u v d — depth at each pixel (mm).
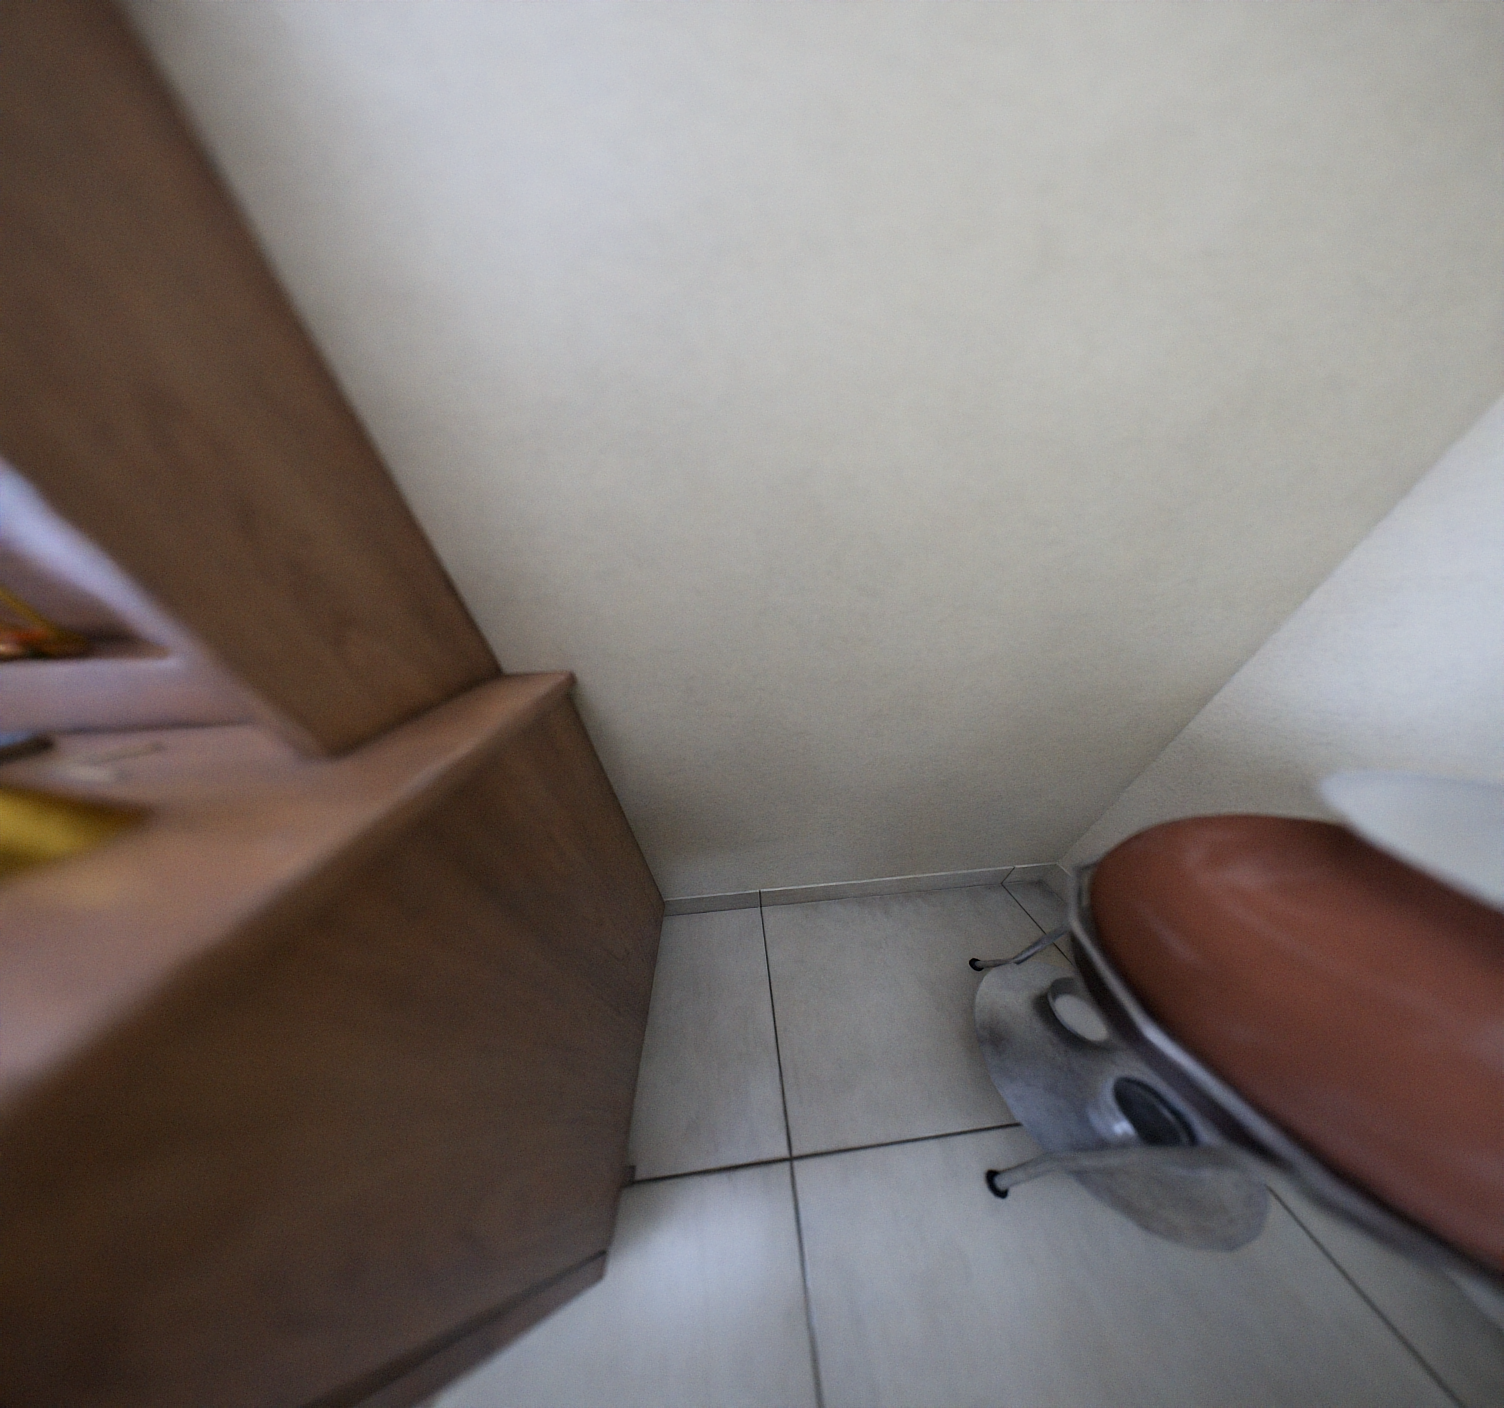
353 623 234
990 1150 468
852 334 252
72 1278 93
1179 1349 349
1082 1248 400
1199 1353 347
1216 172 222
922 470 307
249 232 200
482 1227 219
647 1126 495
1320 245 246
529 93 185
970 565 364
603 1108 390
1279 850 238
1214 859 251
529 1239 258
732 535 325
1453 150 225
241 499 185
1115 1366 342
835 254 228
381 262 214
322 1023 150
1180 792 570
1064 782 620
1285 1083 188
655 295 232
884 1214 424
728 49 183
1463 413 319
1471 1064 152
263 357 200
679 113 193
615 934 472
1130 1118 405
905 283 239
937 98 197
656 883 705
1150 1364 342
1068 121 206
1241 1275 383
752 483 302
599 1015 403
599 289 228
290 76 177
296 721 199
